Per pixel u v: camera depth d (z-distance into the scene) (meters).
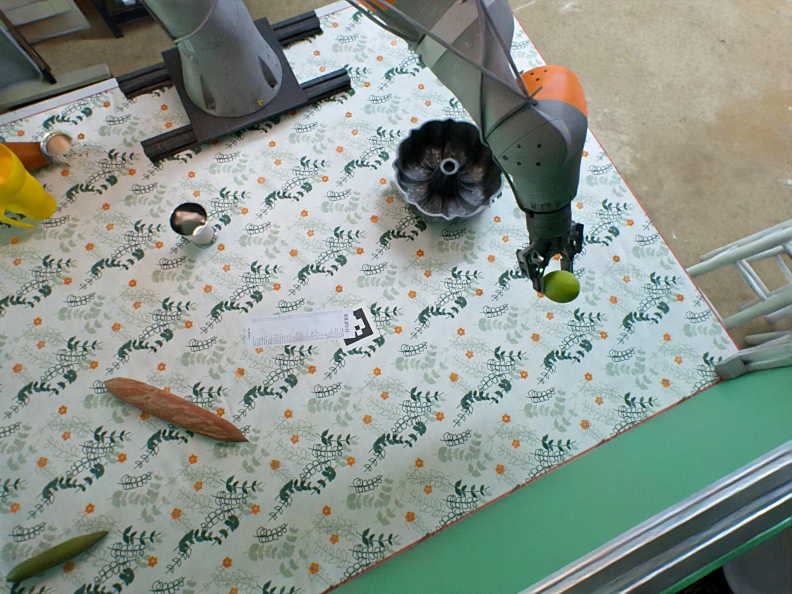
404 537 0.968
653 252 1.158
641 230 1.173
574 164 0.724
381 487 0.993
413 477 1.000
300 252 1.133
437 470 1.005
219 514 0.971
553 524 0.711
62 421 1.013
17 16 2.120
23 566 0.903
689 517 0.448
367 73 1.281
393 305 1.103
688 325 1.109
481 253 1.145
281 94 1.201
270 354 1.064
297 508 0.977
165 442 1.006
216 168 1.190
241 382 1.045
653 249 1.160
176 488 0.982
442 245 1.148
